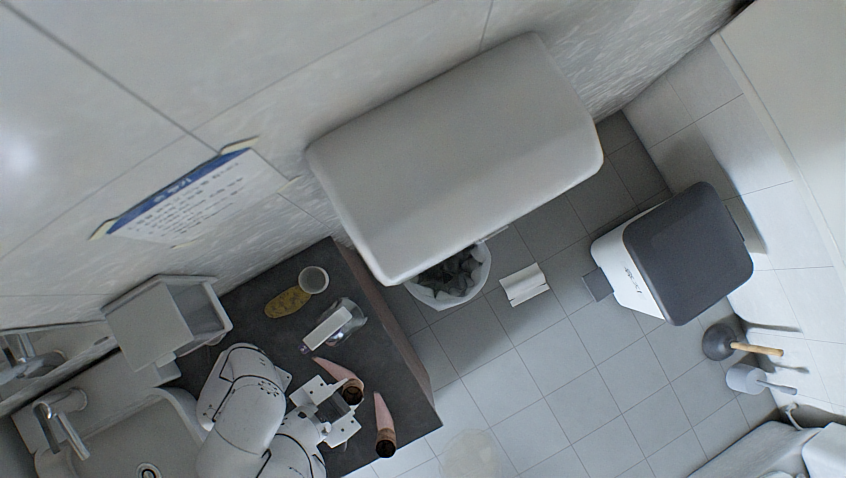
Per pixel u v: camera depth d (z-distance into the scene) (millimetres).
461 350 1985
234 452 779
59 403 1020
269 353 1253
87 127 319
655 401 1970
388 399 1246
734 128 1453
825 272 1348
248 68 371
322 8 347
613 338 1986
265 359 950
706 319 1989
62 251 478
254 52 355
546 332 1988
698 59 1436
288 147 572
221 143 468
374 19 400
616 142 2034
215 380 976
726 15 1157
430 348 1986
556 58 789
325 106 519
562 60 819
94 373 1130
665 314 1537
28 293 520
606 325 1989
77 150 336
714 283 1529
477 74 599
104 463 1217
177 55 307
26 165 312
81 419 1123
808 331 1551
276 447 909
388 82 545
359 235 590
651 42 1032
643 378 1976
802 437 1581
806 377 1667
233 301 1260
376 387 1248
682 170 1859
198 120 403
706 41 1357
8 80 232
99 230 481
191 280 876
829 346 1465
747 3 1126
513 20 548
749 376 1836
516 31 586
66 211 408
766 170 1407
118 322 751
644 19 816
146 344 749
